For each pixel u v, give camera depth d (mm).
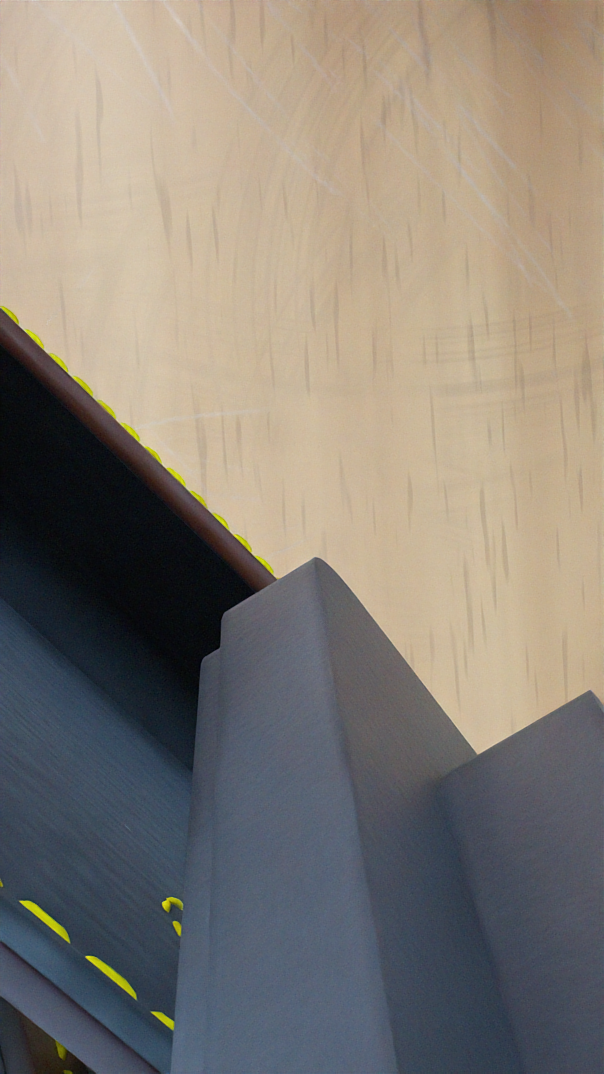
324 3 187
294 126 187
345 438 192
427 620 198
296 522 191
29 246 178
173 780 138
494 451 199
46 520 168
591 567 205
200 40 183
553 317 201
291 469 190
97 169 180
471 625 200
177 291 184
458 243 196
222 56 184
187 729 181
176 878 73
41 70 177
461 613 199
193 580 150
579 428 203
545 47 198
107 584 172
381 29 190
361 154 190
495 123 196
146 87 181
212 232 185
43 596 174
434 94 193
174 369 185
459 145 195
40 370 113
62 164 179
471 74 194
